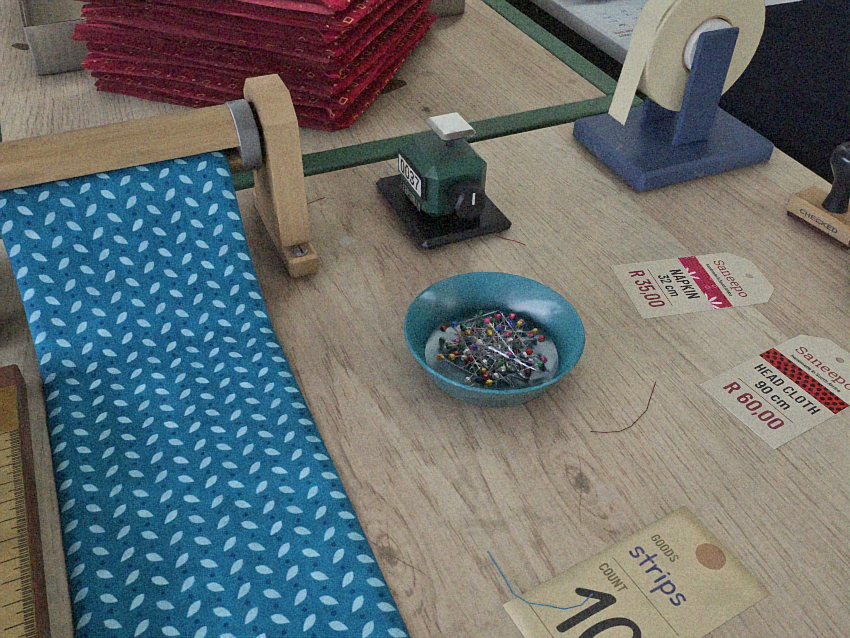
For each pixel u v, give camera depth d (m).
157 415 0.396
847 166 0.492
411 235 0.517
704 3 0.520
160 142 0.425
